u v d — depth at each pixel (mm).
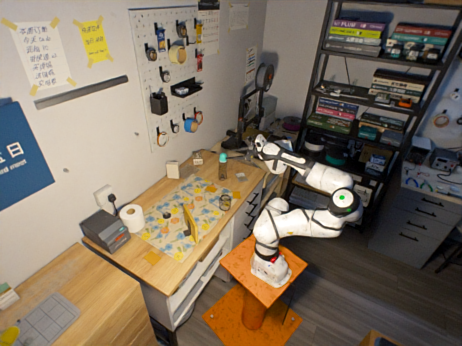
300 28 2180
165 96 1375
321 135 2366
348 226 2486
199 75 1708
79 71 1017
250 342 1633
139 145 1435
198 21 1527
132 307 1116
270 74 1888
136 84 1281
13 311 986
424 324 1776
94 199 1284
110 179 1332
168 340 1511
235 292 1895
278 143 1297
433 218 1838
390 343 1304
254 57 2338
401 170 1979
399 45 1642
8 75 826
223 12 1713
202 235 1316
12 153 856
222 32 1778
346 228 2464
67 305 1009
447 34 1626
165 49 1310
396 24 1860
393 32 1773
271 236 1077
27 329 935
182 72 1519
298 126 2448
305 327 1730
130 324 1147
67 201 1157
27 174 918
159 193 1568
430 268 2141
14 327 906
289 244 2284
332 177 1057
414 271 2112
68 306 1006
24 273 1089
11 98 852
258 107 2163
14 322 955
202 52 1655
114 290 1068
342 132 2055
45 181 983
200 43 1609
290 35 2245
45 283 1081
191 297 1449
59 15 895
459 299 1932
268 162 1219
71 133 1070
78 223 1247
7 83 830
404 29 1722
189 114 1716
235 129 2435
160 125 1501
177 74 1487
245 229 1845
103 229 1189
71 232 1229
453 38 1750
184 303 1421
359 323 1764
